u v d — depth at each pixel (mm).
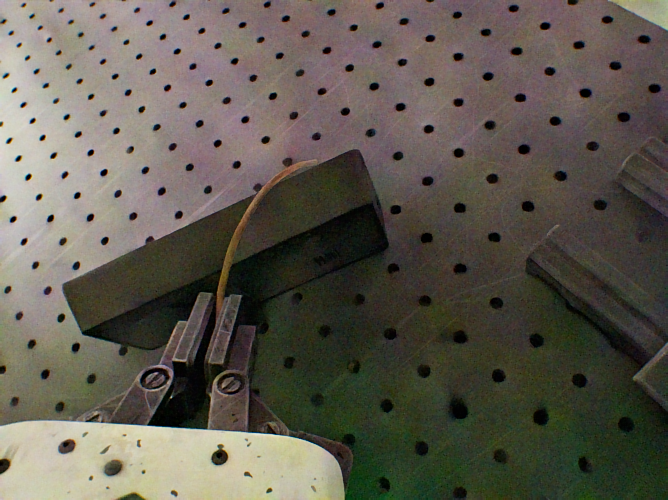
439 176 262
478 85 278
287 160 295
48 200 332
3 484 105
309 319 250
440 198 257
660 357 181
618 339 204
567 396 207
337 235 220
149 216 303
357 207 203
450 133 271
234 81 329
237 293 239
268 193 212
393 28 310
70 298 219
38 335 291
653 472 189
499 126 264
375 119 287
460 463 208
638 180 226
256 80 324
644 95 250
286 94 312
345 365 237
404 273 247
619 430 197
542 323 221
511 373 216
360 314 245
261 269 224
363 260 255
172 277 212
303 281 255
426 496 207
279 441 121
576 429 202
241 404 146
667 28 299
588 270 208
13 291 309
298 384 239
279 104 311
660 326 191
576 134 251
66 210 324
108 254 300
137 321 227
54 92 375
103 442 116
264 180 291
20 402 276
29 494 103
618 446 195
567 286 208
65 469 109
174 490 107
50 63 391
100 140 341
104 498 104
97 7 404
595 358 210
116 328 225
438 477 208
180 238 215
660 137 239
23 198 339
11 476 106
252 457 116
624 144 243
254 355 186
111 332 227
